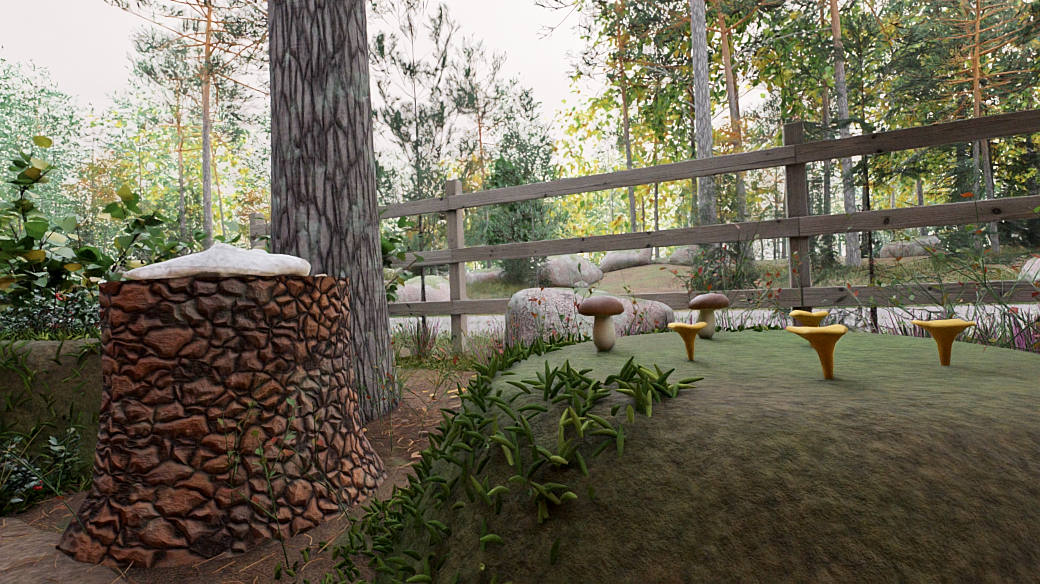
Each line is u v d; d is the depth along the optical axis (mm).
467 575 449
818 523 337
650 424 436
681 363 695
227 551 705
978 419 392
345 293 966
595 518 395
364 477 913
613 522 388
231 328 765
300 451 817
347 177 1463
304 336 843
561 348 873
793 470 366
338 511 827
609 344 860
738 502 357
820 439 382
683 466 394
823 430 388
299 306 836
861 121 2236
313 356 856
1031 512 325
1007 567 307
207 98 20218
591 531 392
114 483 745
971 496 333
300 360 835
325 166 1430
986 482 341
